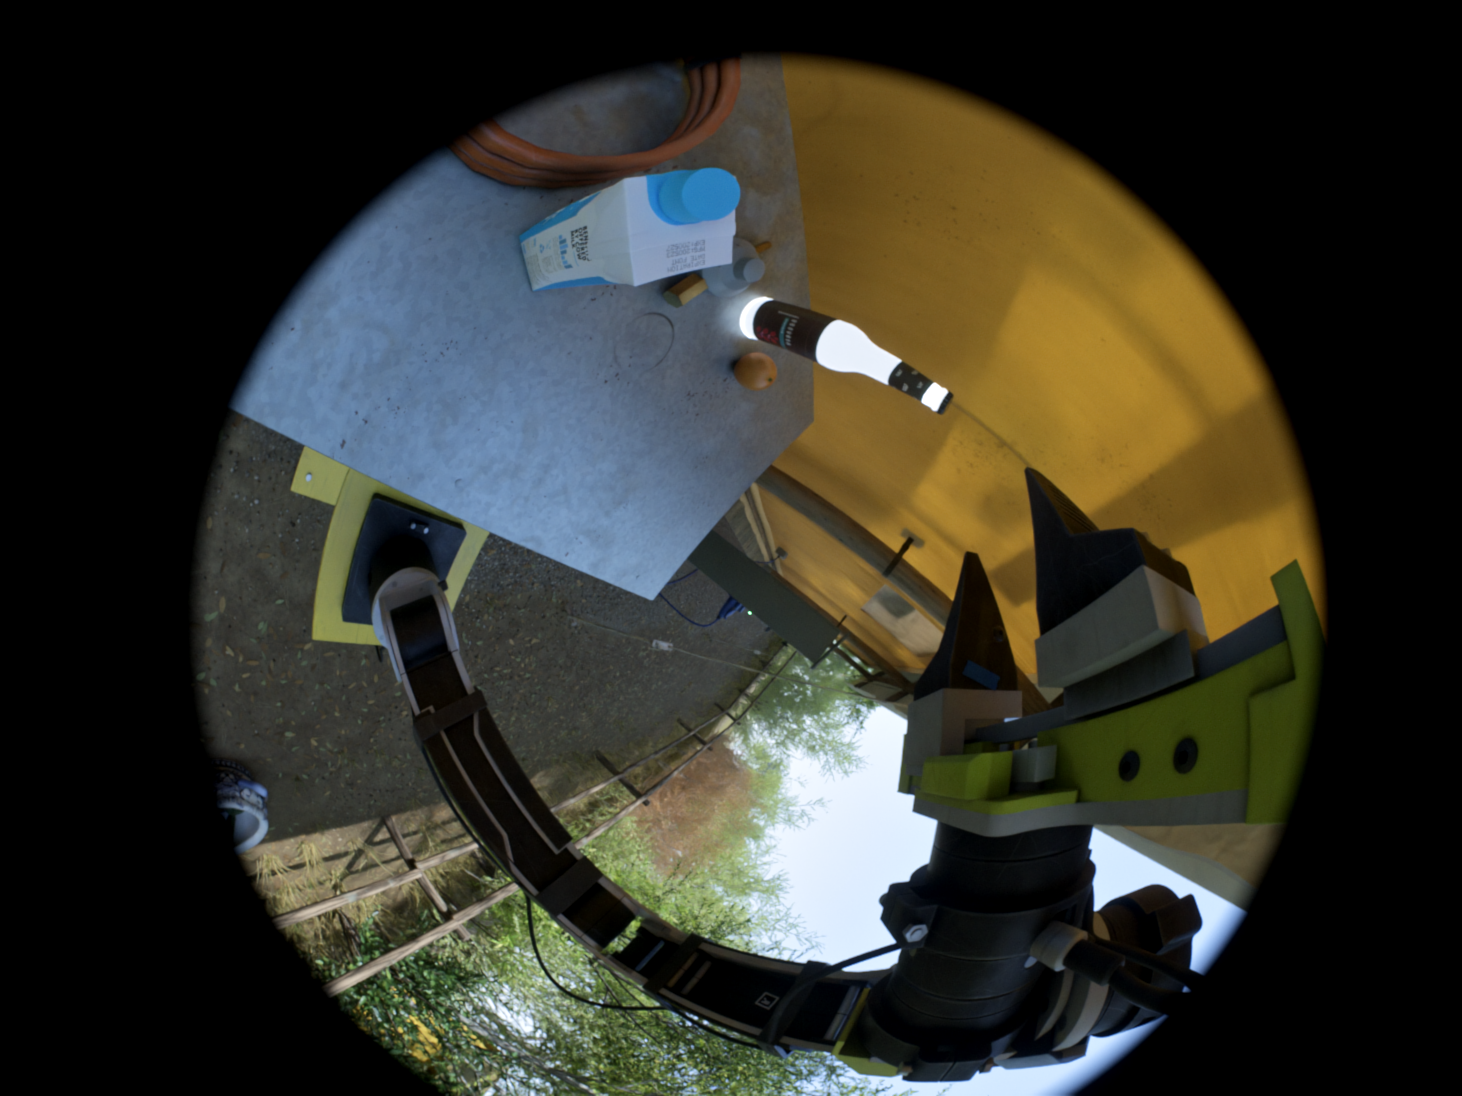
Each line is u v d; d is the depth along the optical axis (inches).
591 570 16.06
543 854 6.54
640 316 7.56
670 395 11.92
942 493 37.12
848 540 53.22
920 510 44.39
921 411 27.51
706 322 9.75
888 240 10.55
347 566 5.25
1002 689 4.25
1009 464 23.89
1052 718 2.45
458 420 5.37
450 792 5.26
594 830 87.52
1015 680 4.28
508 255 2.40
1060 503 2.47
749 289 9.35
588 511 13.16
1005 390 17.15
